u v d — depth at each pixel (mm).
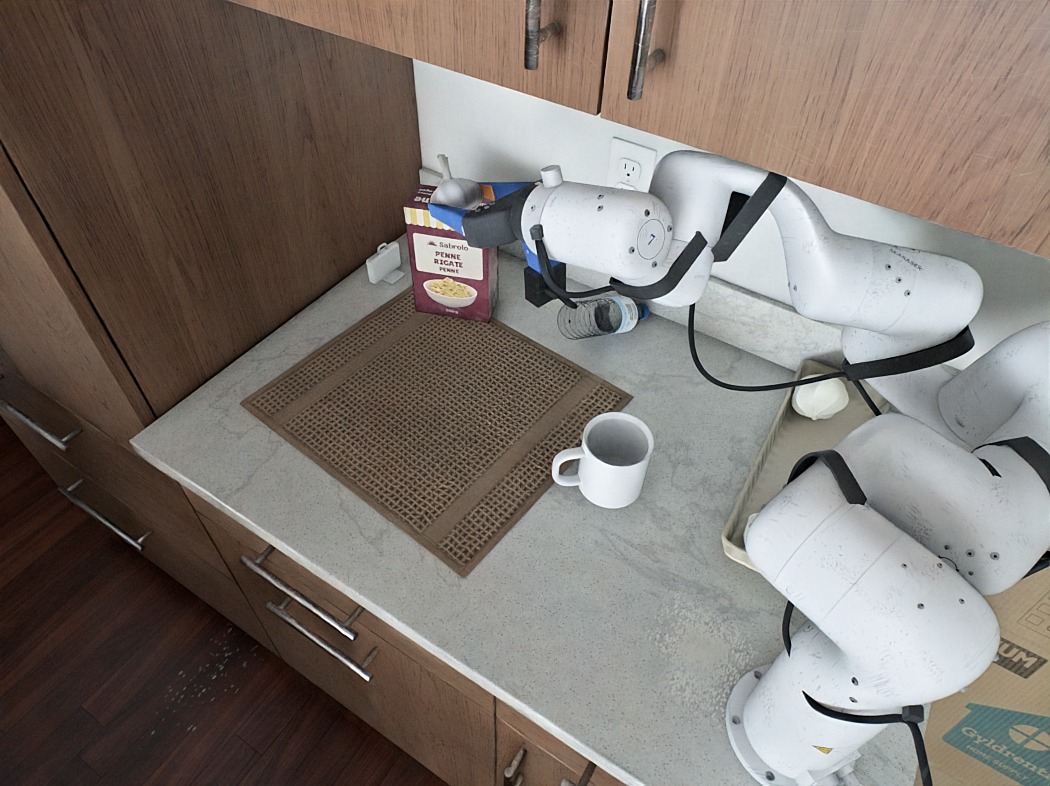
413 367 1021
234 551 1111
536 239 636
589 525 852
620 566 816
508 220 685
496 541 830
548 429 950
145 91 748
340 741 1516
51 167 698
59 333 875
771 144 534
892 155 492
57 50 659
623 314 1032
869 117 485
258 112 883
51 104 674
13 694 1560
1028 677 1089
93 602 1712
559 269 731
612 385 1010
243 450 912
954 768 1279
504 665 733
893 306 640
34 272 777
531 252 716
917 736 478
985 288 838
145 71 739
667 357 1057
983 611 459
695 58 524
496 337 1071
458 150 1157
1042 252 479
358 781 1465
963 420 671
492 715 891
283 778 1464
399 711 1192
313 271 1094
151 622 1682
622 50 551
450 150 1167
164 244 845
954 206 491
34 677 1586
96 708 1546
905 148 485
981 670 452
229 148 868
